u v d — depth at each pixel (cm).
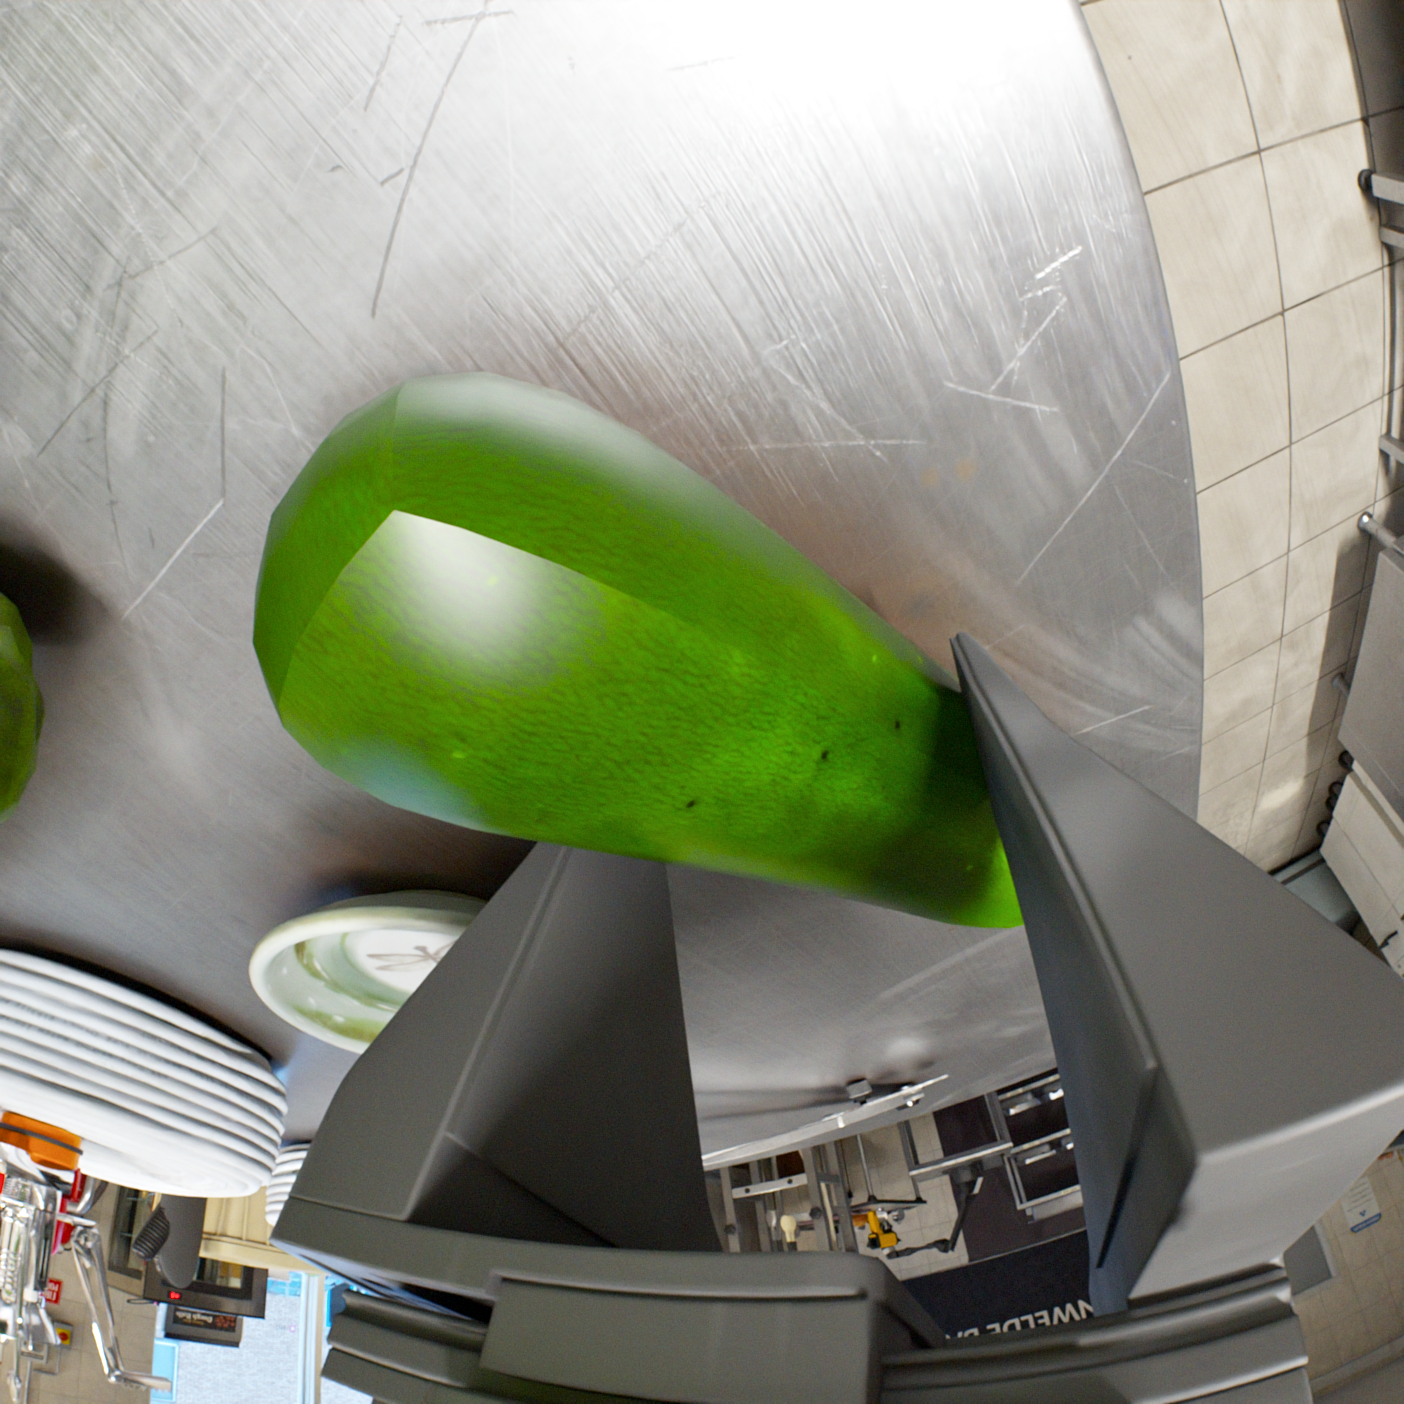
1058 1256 318.3
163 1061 18.3
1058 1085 354.1
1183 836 5.4
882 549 11.1
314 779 13.3
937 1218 373.8
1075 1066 7.0
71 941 17.3
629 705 5.8
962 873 10.4
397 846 15.0
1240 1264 5.0
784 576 7.3
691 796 7.0
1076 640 13.0
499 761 5.6
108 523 8.8
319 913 13.2
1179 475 10.4
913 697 8.9
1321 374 94.8
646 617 5.6
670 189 7.1
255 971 14.2
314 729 5.3
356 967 17.1
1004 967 24.3
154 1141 16.9
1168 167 71.7
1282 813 209.6
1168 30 56.8
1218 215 76.2
